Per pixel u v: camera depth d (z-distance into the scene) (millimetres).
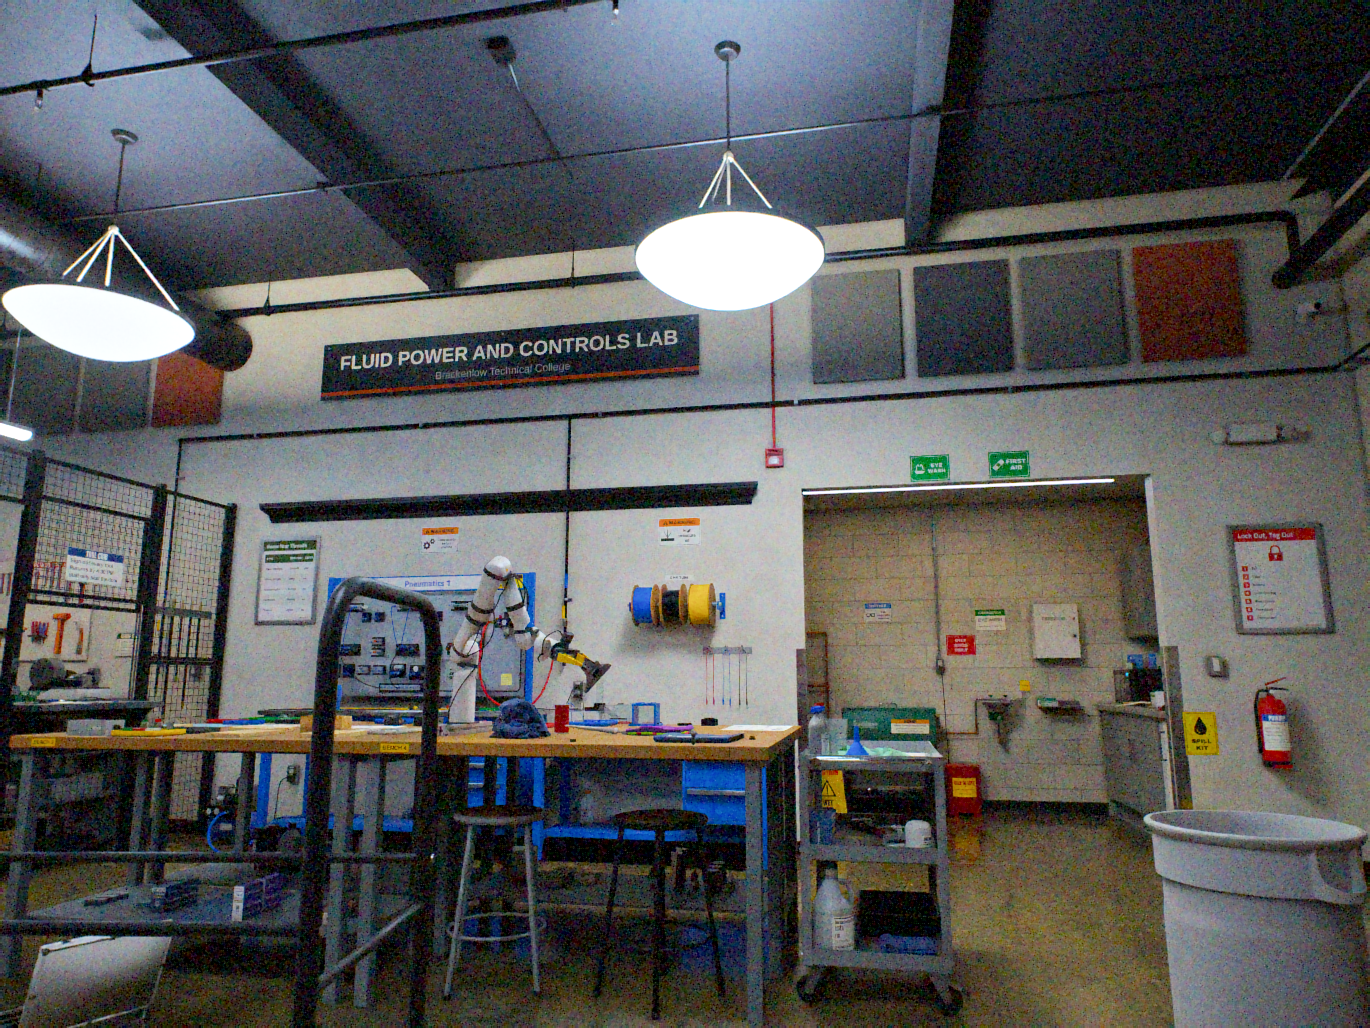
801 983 3161
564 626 6223
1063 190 5932
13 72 4776
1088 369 5859
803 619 5962
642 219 6303
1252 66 4734
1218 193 5879
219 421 7164
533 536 6452
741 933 4010
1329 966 2317
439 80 4841
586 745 3066
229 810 6056
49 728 7006
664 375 6428
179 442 7135
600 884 4028
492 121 5197
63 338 4943
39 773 3567
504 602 6231
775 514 6120
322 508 6759
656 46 4582
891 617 8130
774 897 3443
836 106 5062
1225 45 4577
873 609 8175
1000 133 5313
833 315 6221
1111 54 4642
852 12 4349
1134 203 5979
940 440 5977
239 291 7337
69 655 7056
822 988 3295
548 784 6125
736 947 3801
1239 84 4877
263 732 3540
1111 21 4410
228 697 6733
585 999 3183
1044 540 7977
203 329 6700
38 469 5334
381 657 6350
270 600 6792
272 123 4852
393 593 1459
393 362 6900
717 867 3945
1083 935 3977
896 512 8283
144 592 6102
